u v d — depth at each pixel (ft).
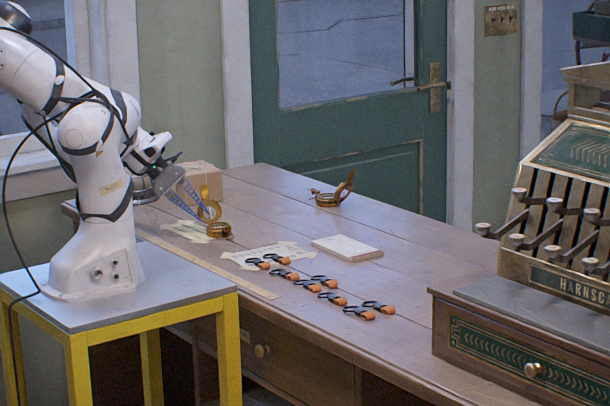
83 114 7.707
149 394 9.440
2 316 8.532
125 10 11.667
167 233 9.701
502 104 14.965
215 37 12.396
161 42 12.049
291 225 9.822
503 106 14.983
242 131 12.761
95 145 7.720
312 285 8.344
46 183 11.601
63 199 11.803
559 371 6.319
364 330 7.625
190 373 11.814
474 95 14.657
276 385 8.389
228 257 9.071
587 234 6.644
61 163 8.805
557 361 6.318
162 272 8.524
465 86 14.450
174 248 9.312
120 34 11.695
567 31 44.396
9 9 8.284
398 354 7.243
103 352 11.193
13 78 7.963
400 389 7.744
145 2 11.846
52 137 9.082
